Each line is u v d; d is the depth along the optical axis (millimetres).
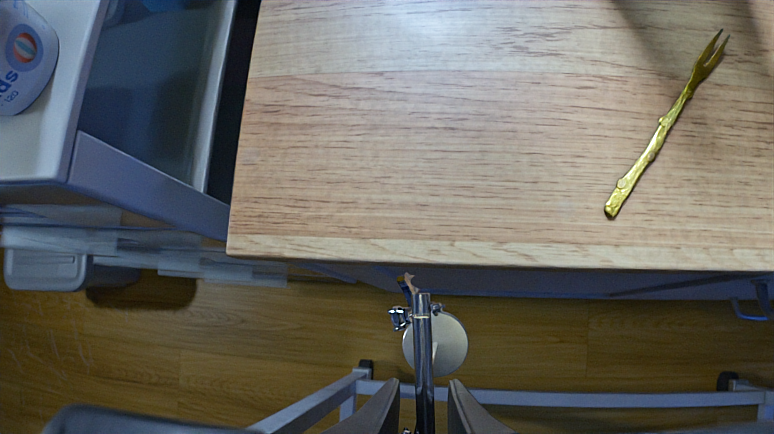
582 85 281
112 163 290
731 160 258
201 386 1113
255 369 1099
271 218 299
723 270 249
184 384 1121
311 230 293
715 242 252
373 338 1069
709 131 263
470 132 288
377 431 92
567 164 275
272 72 317
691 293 678
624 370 966
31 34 228
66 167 249
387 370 1051
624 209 265
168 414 1115
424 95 297
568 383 982
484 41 297
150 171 333
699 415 916
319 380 1071
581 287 724
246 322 1122
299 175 301
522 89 287
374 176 293
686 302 966
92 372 1169
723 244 251
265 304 1122
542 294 905
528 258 270
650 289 677
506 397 811
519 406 991
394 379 137
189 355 1132
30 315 1236
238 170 308
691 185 260
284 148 306
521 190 277
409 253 281
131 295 1186
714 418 908
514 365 1009
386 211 288
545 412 980
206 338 1132
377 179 292
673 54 275
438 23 304
